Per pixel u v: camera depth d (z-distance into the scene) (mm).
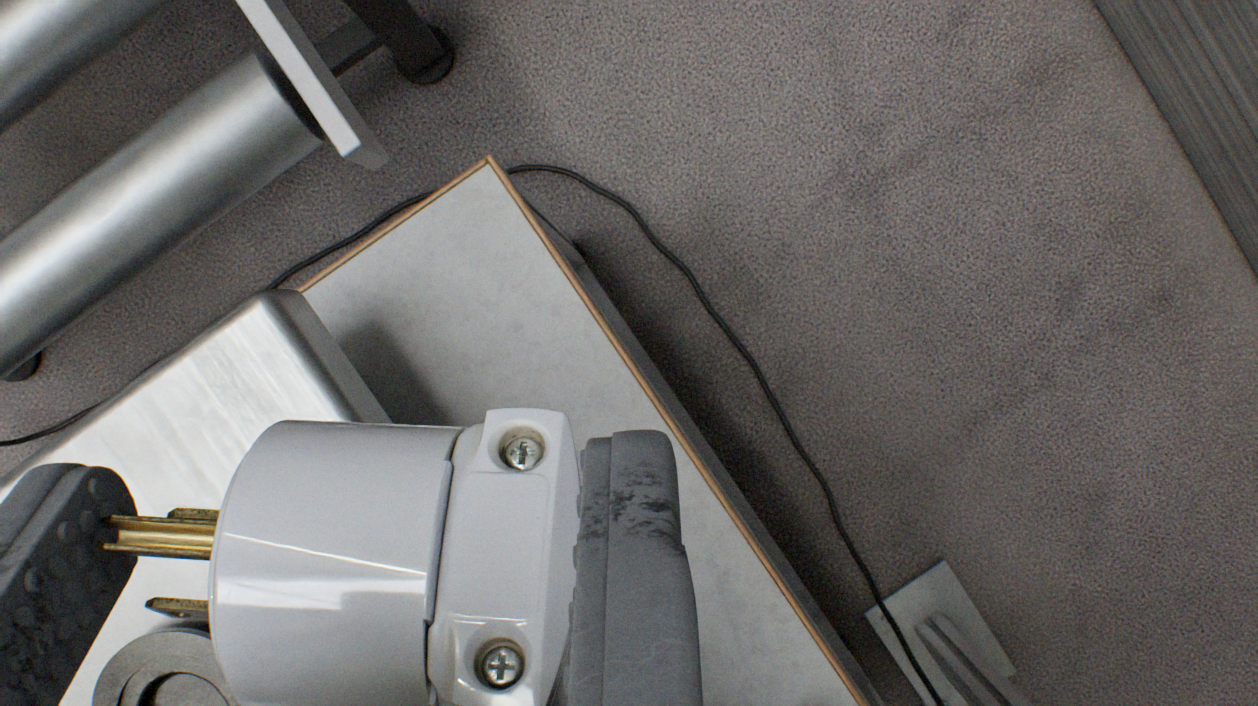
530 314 405
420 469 116
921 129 1135
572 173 1122
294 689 112
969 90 1132
